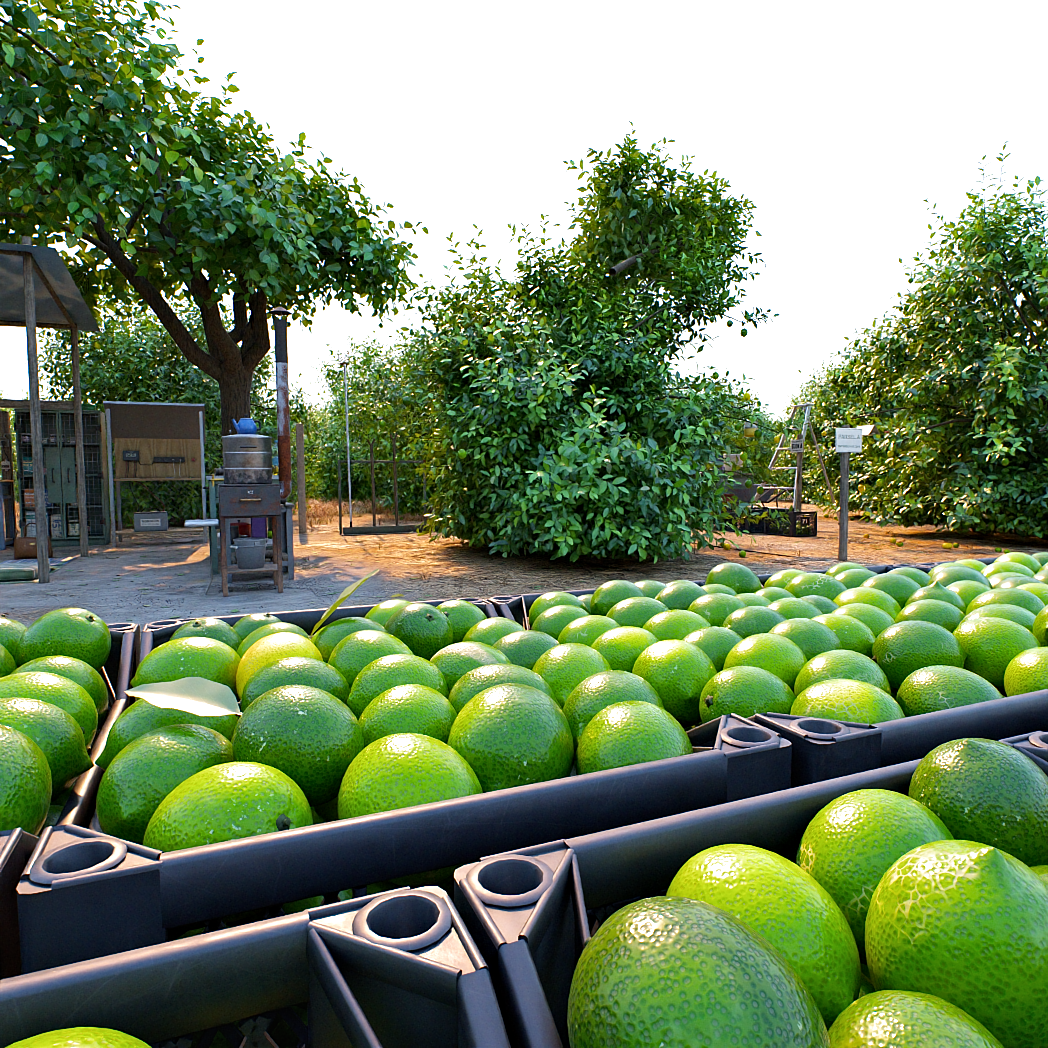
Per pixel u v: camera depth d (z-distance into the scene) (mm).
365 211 8547
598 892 289
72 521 8032
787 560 6086
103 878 267
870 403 12415
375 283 8087
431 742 363
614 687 475
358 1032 211
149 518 8152
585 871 286
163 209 6714
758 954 187
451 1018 215
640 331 7249
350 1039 215
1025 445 7088
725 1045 168
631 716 401
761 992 177
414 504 12339
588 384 6758
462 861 324
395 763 345
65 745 428
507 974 221
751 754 386
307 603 4229
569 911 278
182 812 312
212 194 6486
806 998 184
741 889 246
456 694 490
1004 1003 207
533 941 236
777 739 399
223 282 6883
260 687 497
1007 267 6988
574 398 6503
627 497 5333
